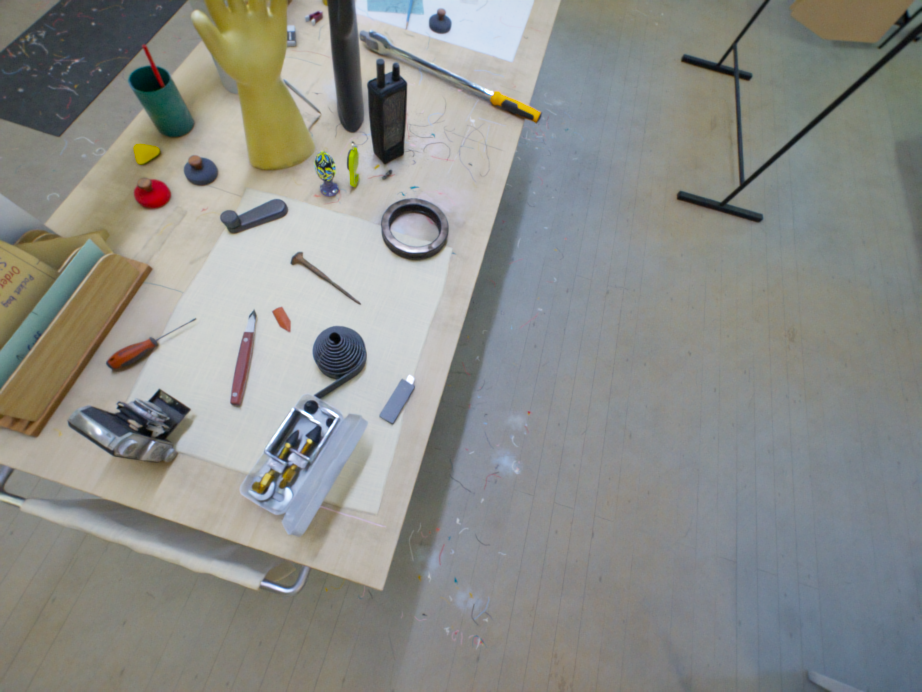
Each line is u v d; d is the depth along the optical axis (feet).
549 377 5.494
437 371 2.229
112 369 2.053
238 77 2.007
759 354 5.977
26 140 6.030
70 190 5.794
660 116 7.714
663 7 9.095
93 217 2.359
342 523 1.902
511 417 5.233
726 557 4.869
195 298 2.238
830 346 6.161
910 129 8.376
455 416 5.162
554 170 6.913
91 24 7.030
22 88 6.360
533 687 4.195
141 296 2.212
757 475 5.288
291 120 2.399
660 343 5.871
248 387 2.088
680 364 5.778
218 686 3.936
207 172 2.489
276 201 2.474
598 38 8.419
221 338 2.169
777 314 6.280
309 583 4.329
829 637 4.662
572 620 4.456
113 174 2.482
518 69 3.239
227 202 2.492
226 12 1.839
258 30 1.945
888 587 4.936
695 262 6.491
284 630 4.155
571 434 5.232
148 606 4.111
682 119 7.748
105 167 2.494
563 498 4.926
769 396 5.736
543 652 4.318
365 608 4.298
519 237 6.312
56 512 2.052
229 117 2.745
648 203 6.857
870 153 7.955
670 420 5.446
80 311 1.931
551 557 4.669
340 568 1.834
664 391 5.595
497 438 5.114
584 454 5.153
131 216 2.387
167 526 2.366
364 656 4.144
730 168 7.383
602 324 5.888
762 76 8.522
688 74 8.285
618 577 4.665
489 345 5.577
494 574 4.544
